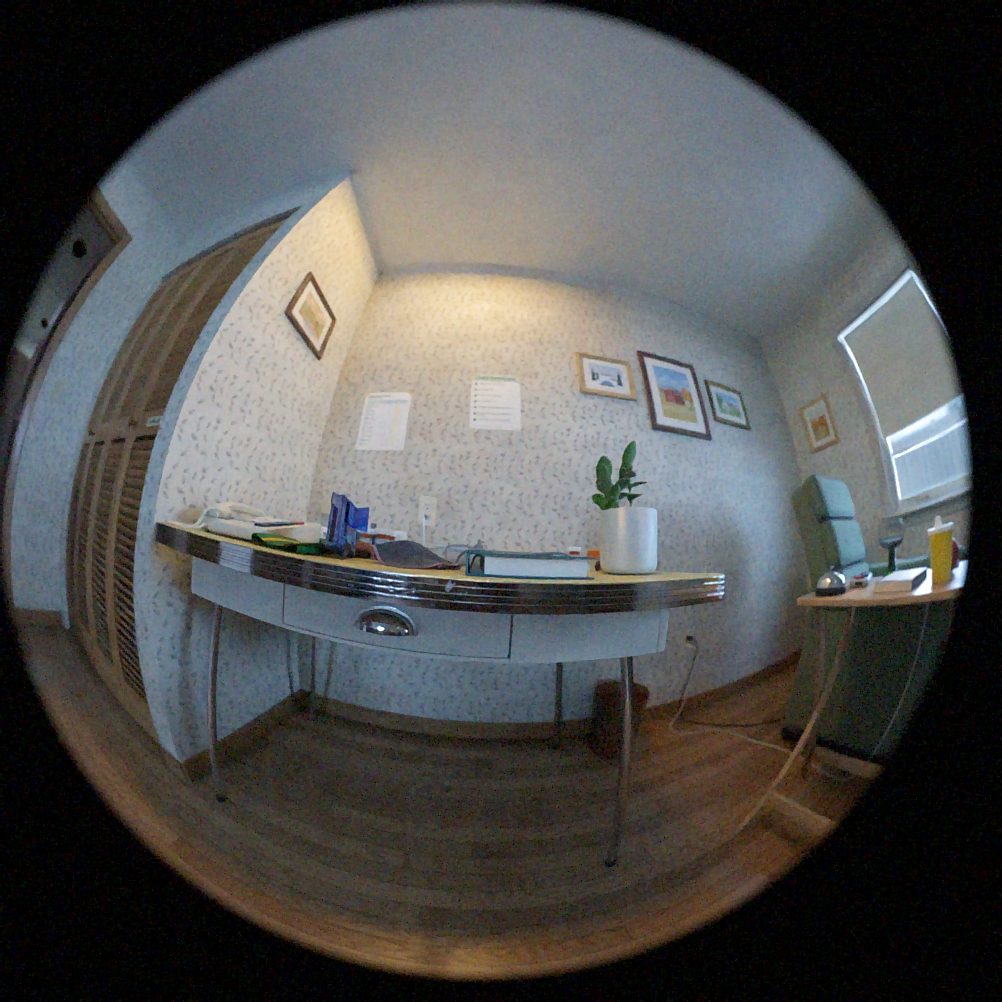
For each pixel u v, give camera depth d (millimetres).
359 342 1275
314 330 931
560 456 1150
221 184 484
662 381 1256
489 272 1409
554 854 289
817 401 969
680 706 883
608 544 503
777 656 915
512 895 168
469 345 1272
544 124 520
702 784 393
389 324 1303
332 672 924
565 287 1403
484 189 904
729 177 440
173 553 417
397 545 464
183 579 440
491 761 722
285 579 316
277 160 518
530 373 1240
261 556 321
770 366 1370
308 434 1040
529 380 1231
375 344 1271
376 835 324
